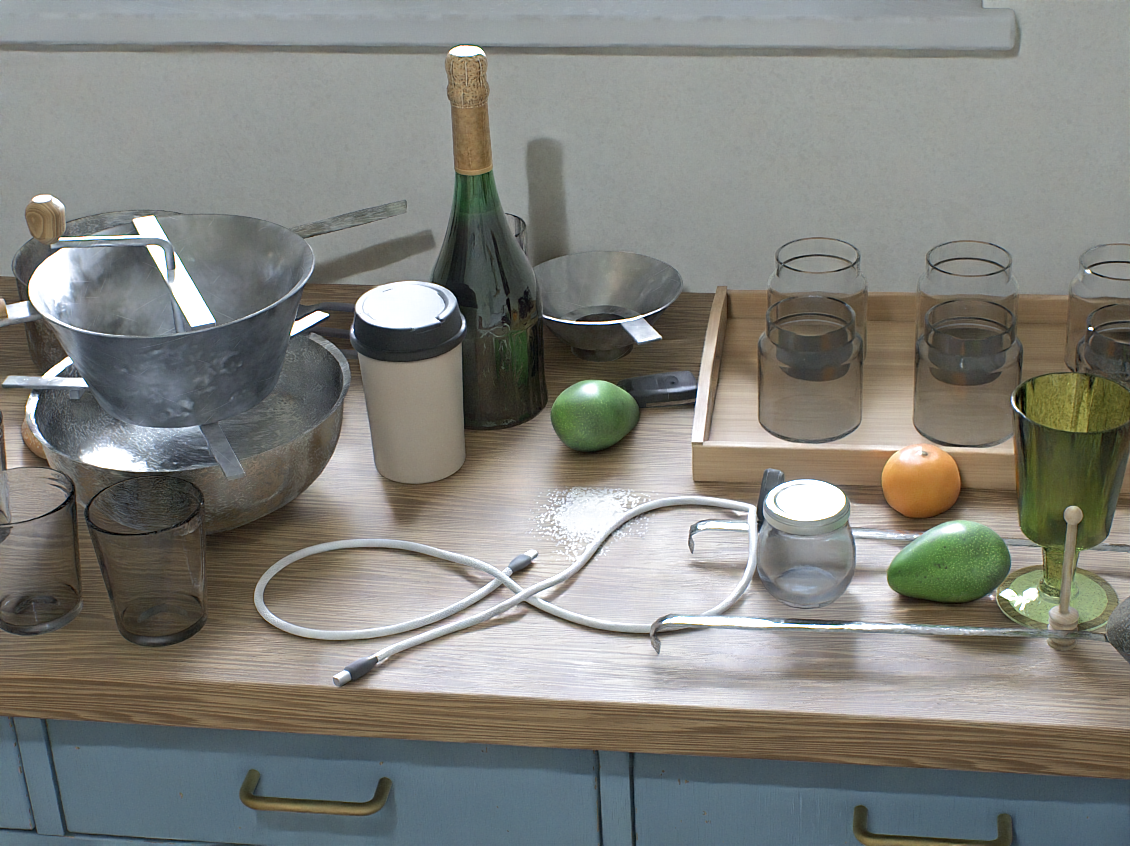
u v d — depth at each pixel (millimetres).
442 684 1531
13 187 2108
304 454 1662
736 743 1502
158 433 1815
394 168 2037
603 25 1912
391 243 2076
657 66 1950
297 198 2068
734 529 1645
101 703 1570
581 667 1541
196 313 1593
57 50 2030
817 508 1565
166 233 1753
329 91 2009
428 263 2080
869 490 1727
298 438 1647
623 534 1687
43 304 1652
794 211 1998
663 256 2040
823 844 1591
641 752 1520
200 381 1618
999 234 1979
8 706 1584
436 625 1594
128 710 1569
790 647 1549
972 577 1551
